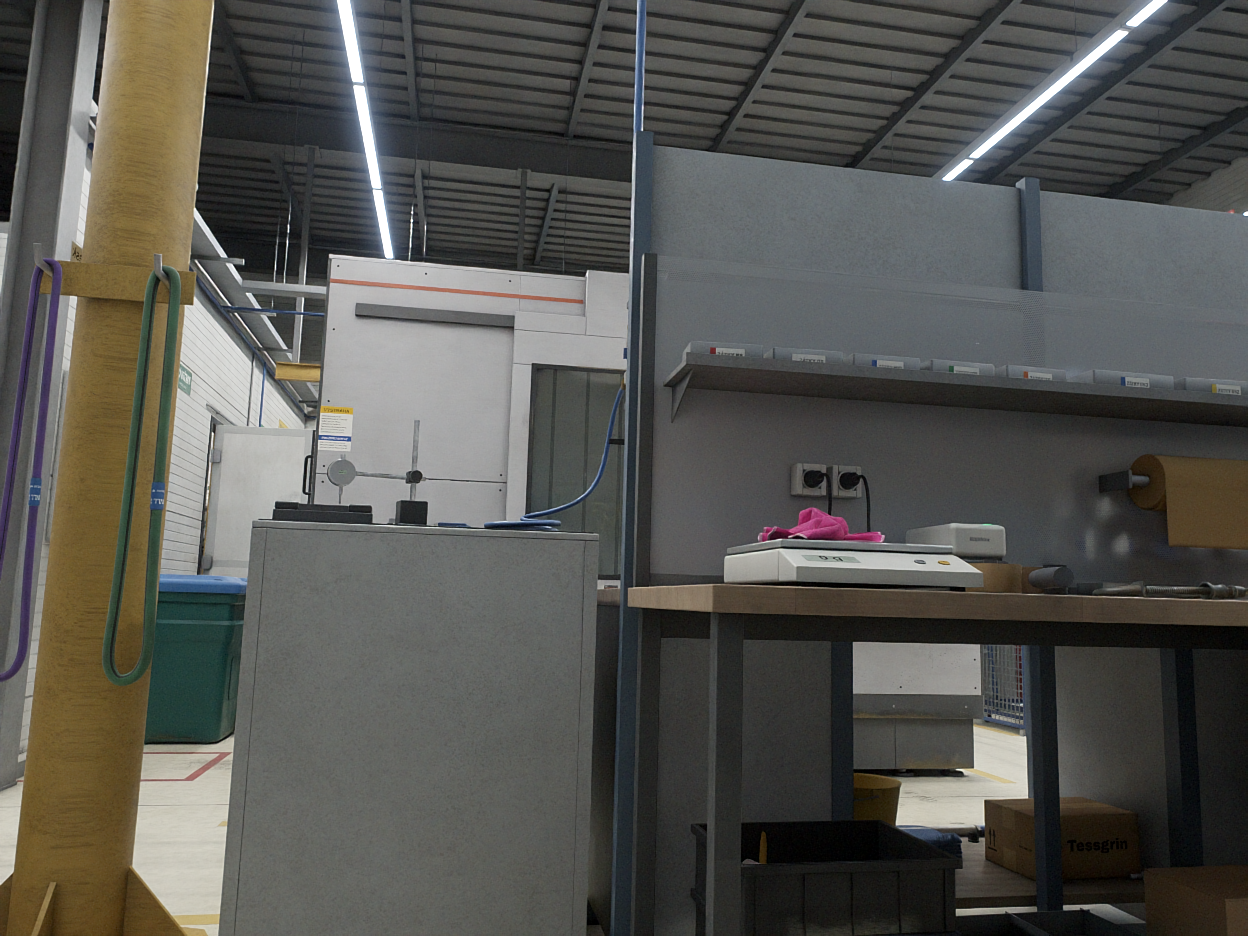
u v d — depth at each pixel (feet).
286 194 33.118
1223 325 7.545
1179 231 7.953
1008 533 6.958
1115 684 8.148
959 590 4.704
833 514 6.722
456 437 14.932
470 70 25.608
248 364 27.083
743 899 5.047
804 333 6.860
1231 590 5.388
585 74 25.022
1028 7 22.278
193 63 7.587
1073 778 8.624
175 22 7.470
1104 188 31.664
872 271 7.370
